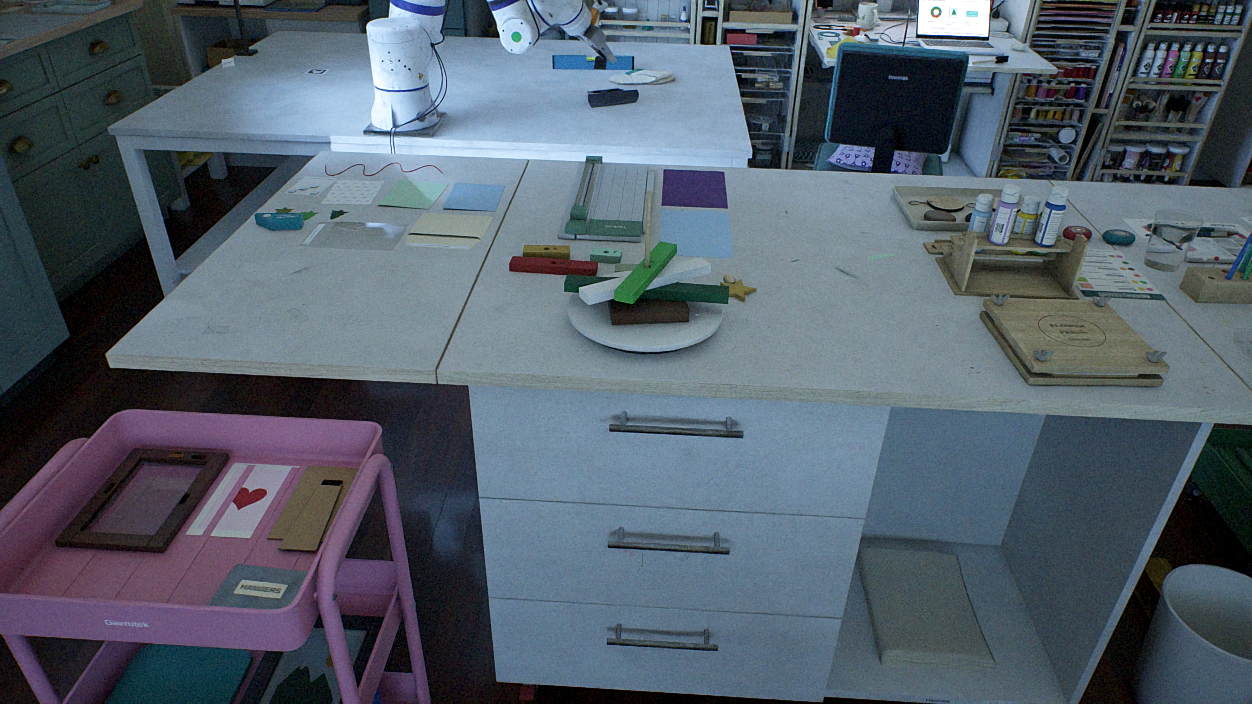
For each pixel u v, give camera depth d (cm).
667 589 152.3
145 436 130.6
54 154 294.7
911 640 174.2
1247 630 176.1
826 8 385.9
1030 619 183.2
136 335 132.9
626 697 179.1
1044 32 365.9
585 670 165.5
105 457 125.4
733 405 130.1
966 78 395.1
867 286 151.7
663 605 154.6
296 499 122.5
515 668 166.4
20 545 109.3
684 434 128.1
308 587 101.9
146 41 420.4
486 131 258.2
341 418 257.5
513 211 176.2
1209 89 374.0
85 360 280.8
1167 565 204.3
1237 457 228.8
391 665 184.5
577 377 125.9
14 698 175.8
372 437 128.2
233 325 136.0
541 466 138.7
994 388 125.7
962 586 188.5
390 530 129.4
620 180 188.7
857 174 198.3
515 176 192.7
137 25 412.7
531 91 295.0
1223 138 416.9
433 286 148.3
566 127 263.0
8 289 249.6
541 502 142.9
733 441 133.8
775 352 132.7
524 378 126.5
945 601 184.2
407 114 250.3
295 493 123.5
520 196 182.9
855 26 360.4
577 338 134.9
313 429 128.0
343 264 154.6
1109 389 126.1
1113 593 151.7
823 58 336.6
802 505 140.0
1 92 267.0
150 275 331.1
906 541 202.0
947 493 194.2
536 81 305.7
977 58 338.0
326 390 269.5
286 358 128.3
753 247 164.2
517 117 270.3
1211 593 178.5
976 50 343.7
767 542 144.9
